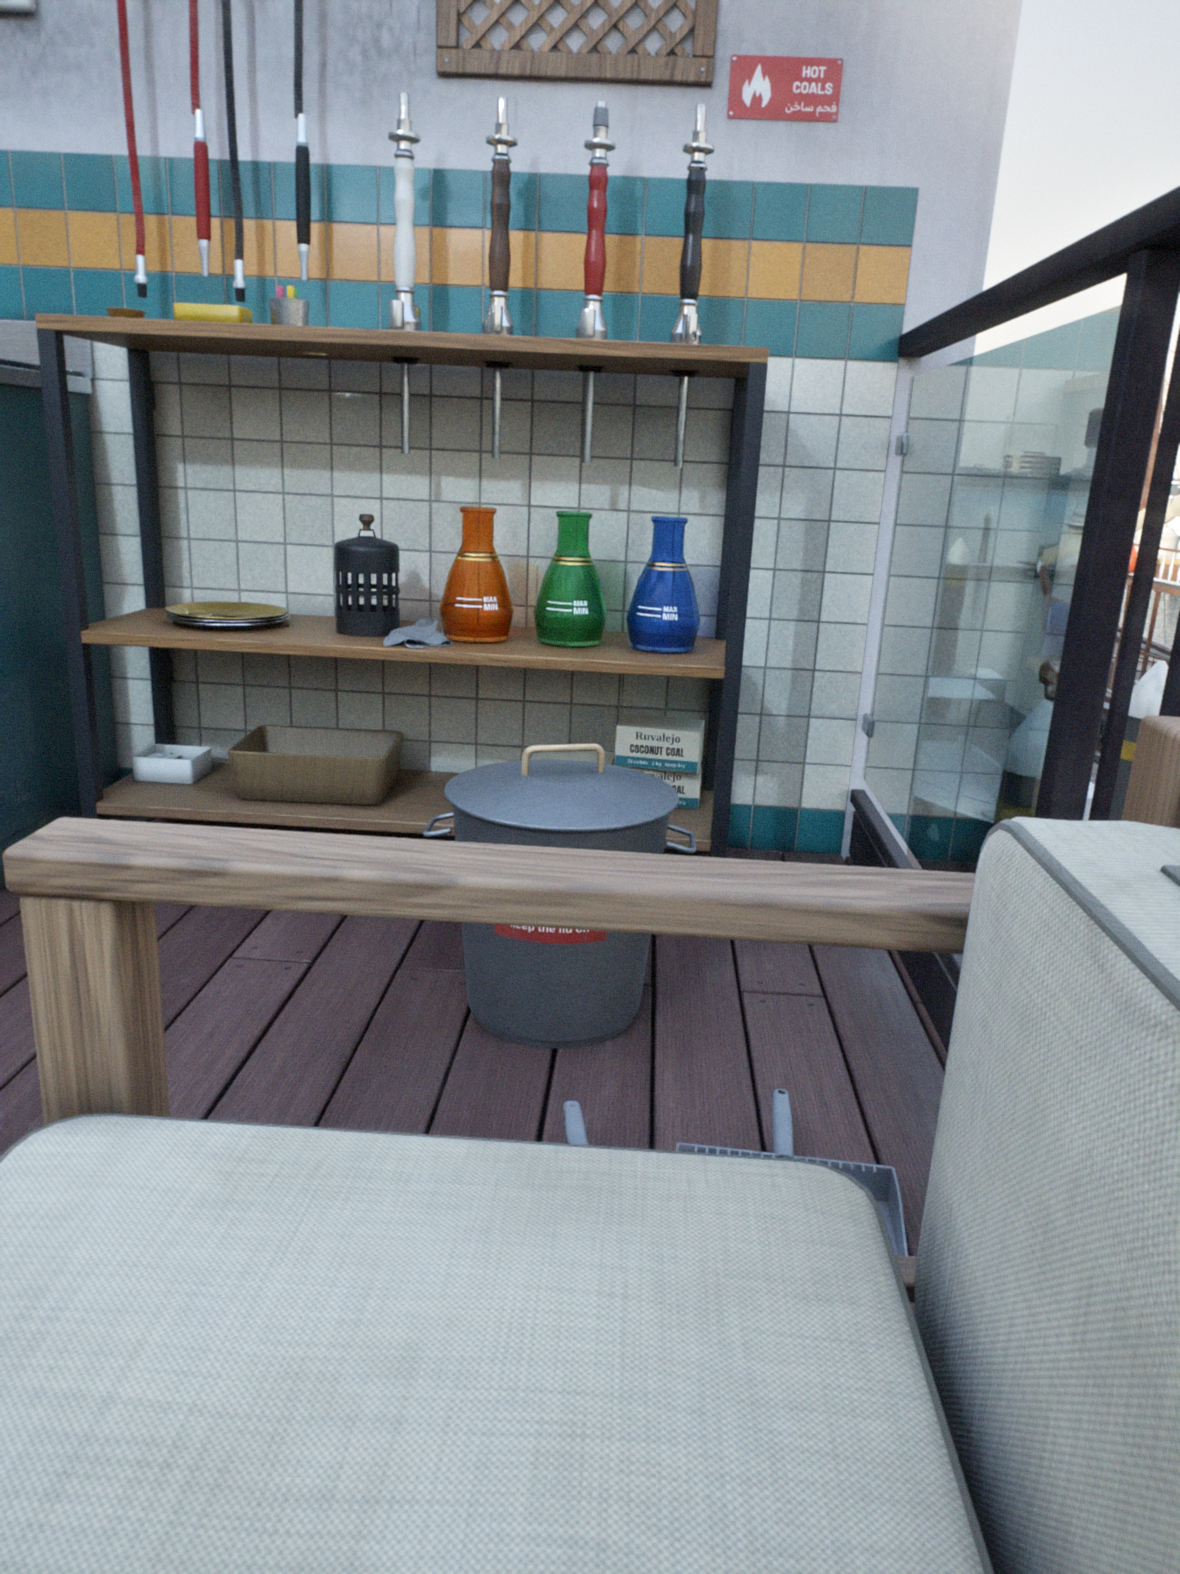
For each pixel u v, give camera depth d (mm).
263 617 2027
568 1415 480
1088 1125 427
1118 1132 404
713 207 2026
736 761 2321
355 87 2005
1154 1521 362
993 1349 522
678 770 2122
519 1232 598
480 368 2126
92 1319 524
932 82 1957
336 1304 542
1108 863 517
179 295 2116
